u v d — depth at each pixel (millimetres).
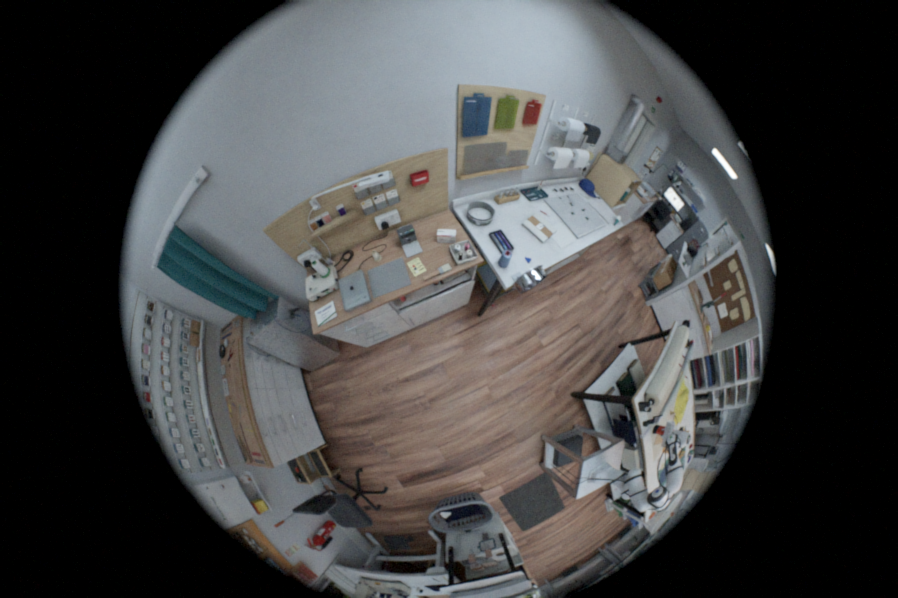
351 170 712
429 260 1065
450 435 1389
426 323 1827
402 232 1020
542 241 1102
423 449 1326
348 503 664
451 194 1163
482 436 1377
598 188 1382
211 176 230
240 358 774
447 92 531
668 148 1162
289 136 396
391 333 1576
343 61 241
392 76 387
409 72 392
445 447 1337
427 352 1714
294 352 1227
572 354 1654
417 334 1783
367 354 1697
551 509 854
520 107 666
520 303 1898
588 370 1566
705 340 703
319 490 881
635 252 2228
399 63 340
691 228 1385
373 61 294
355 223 969
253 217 559
